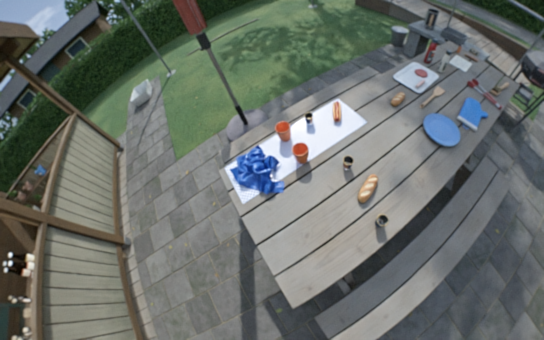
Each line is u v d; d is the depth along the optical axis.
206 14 4.642
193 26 0.984
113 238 1.513
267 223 0.784
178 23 4.437
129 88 3.663
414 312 1.007
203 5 4.348
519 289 0.799
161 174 2.053
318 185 0.815
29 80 1.066
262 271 1.378
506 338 0.687
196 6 0.920
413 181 0.729
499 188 0.838
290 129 0.891
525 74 0.972
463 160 0.708
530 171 1.140
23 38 0.893
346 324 0.766
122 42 3.878
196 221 1.683
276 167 0.894
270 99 2.207
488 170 0.908
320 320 0.801
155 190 1.965
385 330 0.707
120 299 1.204
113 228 1.616
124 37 3.787
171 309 1.341
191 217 1.712
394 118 0.891
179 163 2.064
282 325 1.166
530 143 1.247
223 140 2.065
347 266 0.645
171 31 4.506
